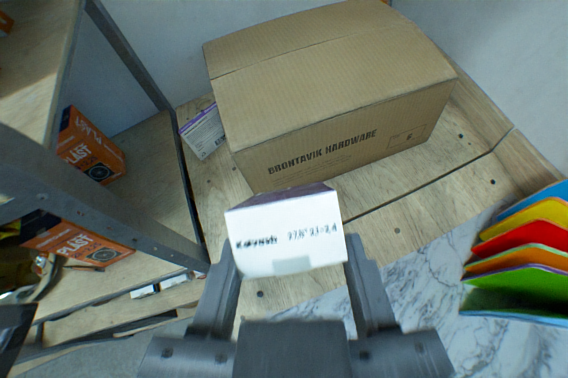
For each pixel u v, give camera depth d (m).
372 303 0.116
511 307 0.375
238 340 0.070
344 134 0.411
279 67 0.399
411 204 0.488
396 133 0.460
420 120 0.447
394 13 0.436
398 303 0.417
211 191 0.562
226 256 0.153
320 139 0.402
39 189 0.183
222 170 0.580
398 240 0.464
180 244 0.421
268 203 0.147
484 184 0.477
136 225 0.309
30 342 0.835
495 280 0.331
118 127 0.678
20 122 0.217
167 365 0.080
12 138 0.163
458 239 0.443
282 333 0.071
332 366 0.060
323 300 0.441
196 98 0.688
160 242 0.355
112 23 0.433
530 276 0.268
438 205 0.478
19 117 0.221
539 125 0.391
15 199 0.186
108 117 0.635
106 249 0.466
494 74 0.438
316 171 0.486
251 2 0.529
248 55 0.427
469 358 0.356
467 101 0.524
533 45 0.357
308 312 0.436
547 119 0.376
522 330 0.359
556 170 0.386
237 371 0.061
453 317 0.388
